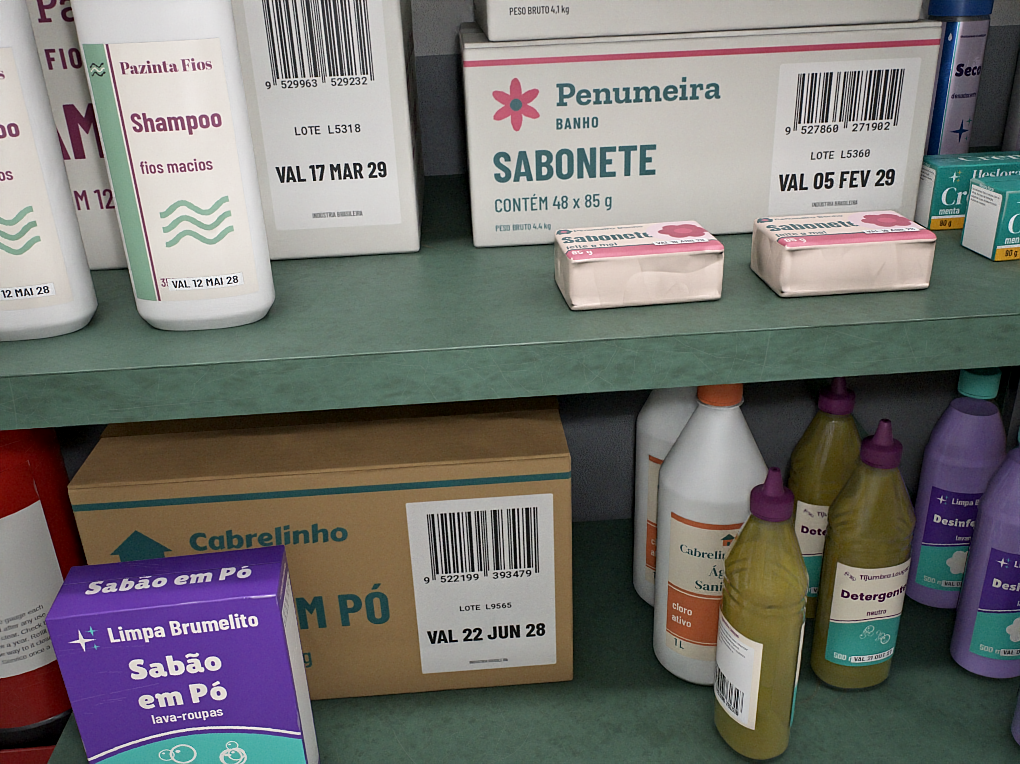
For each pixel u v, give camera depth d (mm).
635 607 866
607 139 595
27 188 466
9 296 483
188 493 682
